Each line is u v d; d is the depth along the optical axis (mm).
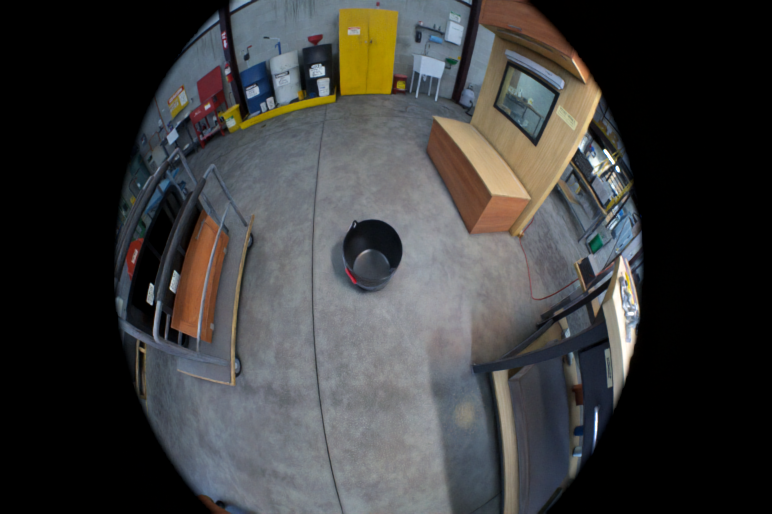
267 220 1241
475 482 529
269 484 462
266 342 857
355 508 479
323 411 738
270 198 1351
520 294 1095
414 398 799
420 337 947
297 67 2023
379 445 678
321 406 750
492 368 688
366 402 780
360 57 2146
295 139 1837
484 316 1013
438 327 975
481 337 952
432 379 845
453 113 2726
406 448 673
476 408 760
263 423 646
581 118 337
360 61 2212
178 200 537
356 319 971
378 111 2309
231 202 788
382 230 1033
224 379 570
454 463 614
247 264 1061
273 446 595
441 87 3087
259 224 1220
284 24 1360
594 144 2828
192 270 569
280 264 1082
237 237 942
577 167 1344
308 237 1188
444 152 1449
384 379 839
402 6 1504
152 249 335
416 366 876
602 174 1753
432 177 1581
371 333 943
